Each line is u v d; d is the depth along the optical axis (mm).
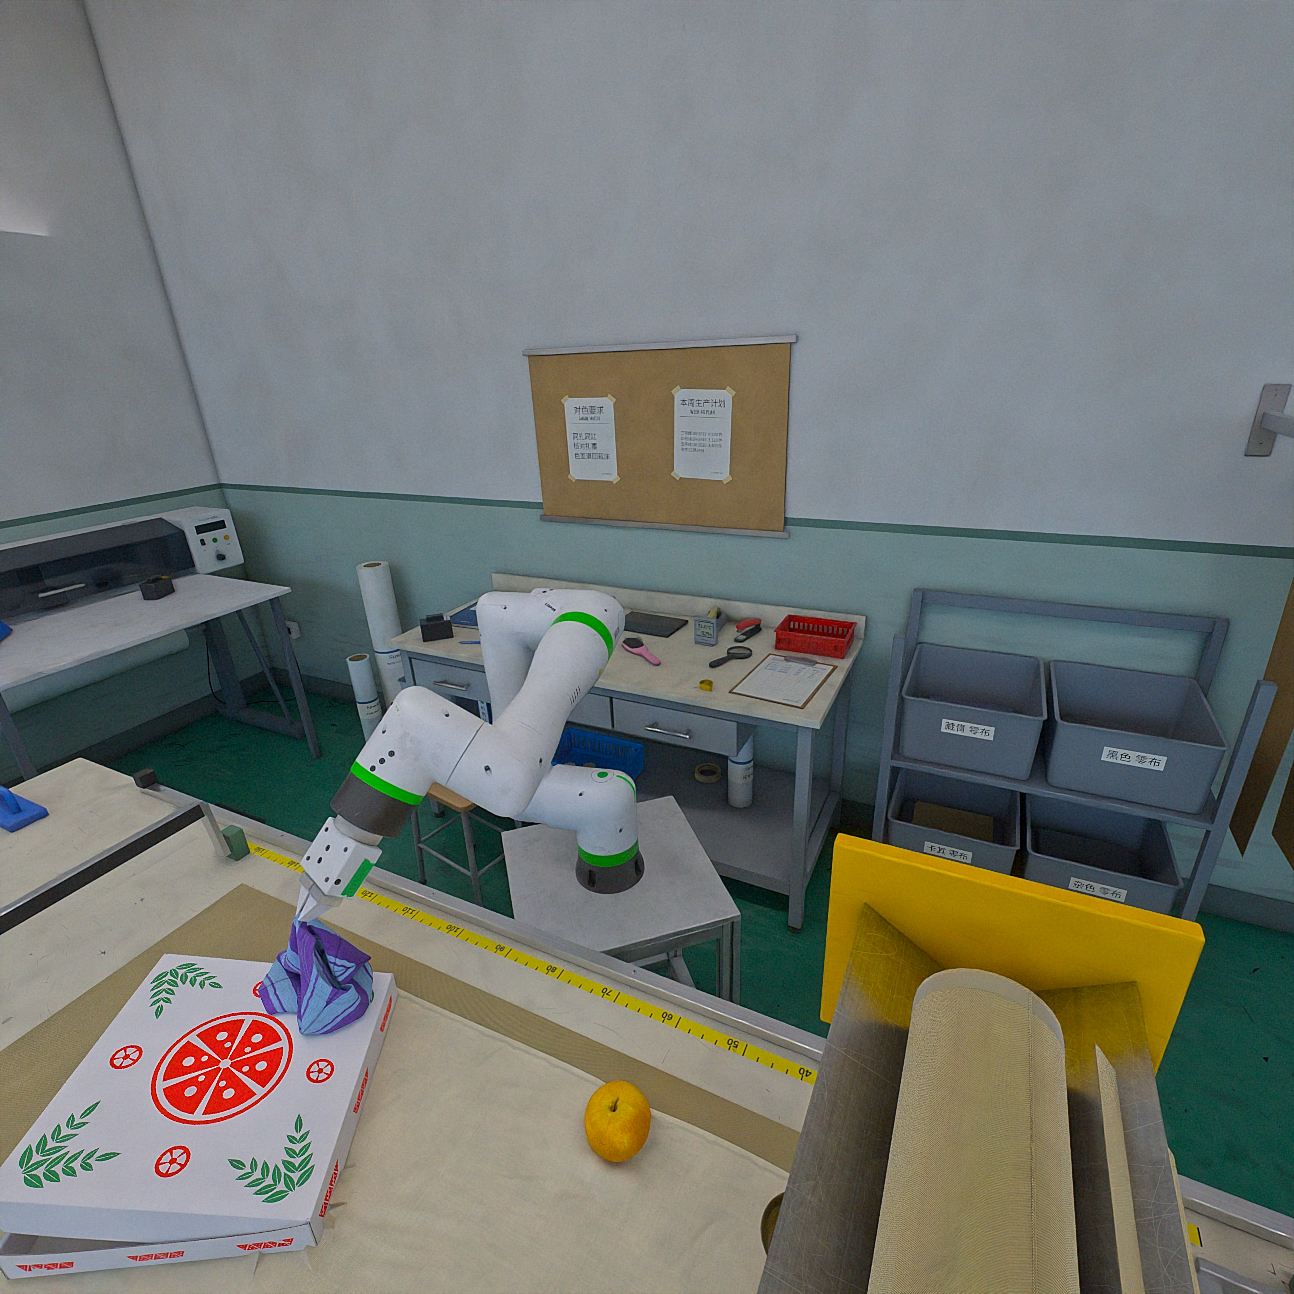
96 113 2973
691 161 2071
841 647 2286
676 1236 733
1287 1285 678
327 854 895
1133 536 1921
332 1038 897
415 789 908
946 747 1917
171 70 2809
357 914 1190
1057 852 2137
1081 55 1617
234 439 3481
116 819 1478
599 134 2160
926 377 2004
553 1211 759
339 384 3029
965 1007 596
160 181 3060
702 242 2142
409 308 2718
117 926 1188
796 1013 1927
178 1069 823
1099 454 1886
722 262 2137
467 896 2405
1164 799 1714
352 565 3433
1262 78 1505
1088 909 667
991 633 2186
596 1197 770
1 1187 683
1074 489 1942
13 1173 696
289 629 3801
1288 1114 1628
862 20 1772
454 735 910
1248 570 1834
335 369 3007
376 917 1182
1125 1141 552
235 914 1199
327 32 2443
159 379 3334
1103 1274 485
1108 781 1757
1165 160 1619
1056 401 1885
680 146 2070
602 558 2746
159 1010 886
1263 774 1714
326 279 2848
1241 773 1595
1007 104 1707
